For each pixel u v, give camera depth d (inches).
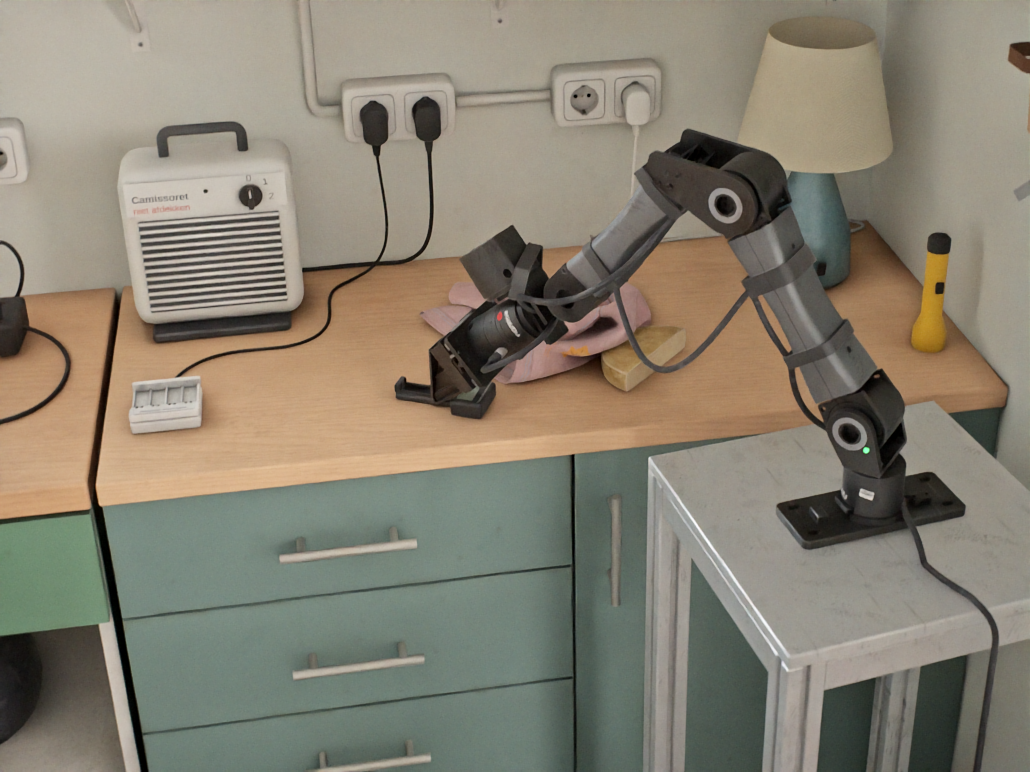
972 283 80.50
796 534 64.07
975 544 63.87
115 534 72.14
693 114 89.30
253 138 85.21
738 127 90.18
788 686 58.56
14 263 85.96
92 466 72.76
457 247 90.39
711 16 86.82
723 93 89.05
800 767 61.05
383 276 88.32
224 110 84.21
